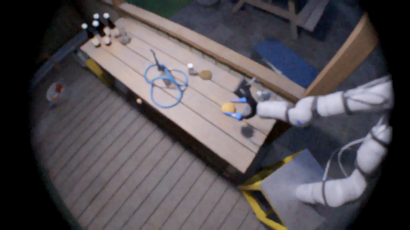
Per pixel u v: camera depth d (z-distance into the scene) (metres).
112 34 1.386
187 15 2.872
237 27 2.681
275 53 1.917
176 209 1.490
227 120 0.978
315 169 0.798
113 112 1.984
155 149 1.764
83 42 2.653
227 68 1.188
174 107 1.026
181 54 1.238
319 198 0.566
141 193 1.557
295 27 2.360
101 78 2.127
